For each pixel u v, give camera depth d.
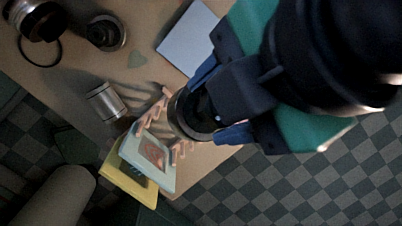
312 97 0.077
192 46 0.418
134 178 0.405
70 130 1.182
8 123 1.342
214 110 0.175
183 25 0.403
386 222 1.979
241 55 0.110
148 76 0.441
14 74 0.417
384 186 1.815
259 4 0.098
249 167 1.623
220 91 0.105
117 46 0.387
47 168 1.477
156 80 0.445
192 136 0.209
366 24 0.060
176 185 0.545
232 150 0.522
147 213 1.336
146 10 0.397
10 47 0.400
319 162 1.664
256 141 0.136
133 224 1.224
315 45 0.069
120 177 0.378
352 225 1.953
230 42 0.113
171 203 1.680
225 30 0.113
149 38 0.415
